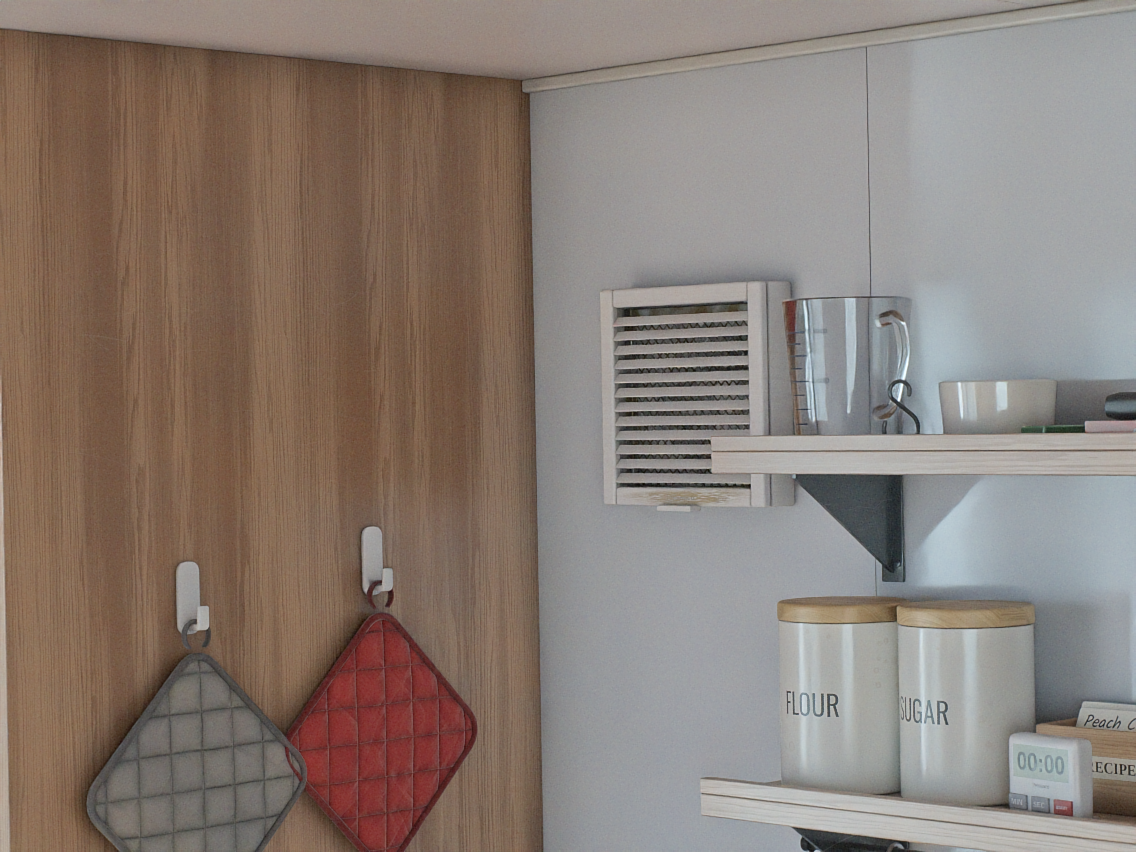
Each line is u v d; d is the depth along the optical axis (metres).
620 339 2.417
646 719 2.457
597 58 2.399
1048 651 2.147
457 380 2.483
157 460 2.248
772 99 2.340
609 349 2.425
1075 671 2.129
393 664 2.405
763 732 2.359
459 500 2.483
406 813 2.415
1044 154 2.142
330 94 2.381
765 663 2.356
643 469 2.449
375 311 2.415
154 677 2.244
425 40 2.262
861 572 2.279
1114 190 2.097
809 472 2.114
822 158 2.302
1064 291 2.131
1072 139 2.123
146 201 2.243
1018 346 2.163
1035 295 2.150
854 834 2.063
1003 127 2.170
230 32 2.194
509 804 2.523
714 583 2.396
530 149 2.550
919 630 2.087
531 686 2.544
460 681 2.482
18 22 2.117
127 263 2.229
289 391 2.346
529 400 2.546
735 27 2.218
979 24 2.170
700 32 2.244
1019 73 2.158
